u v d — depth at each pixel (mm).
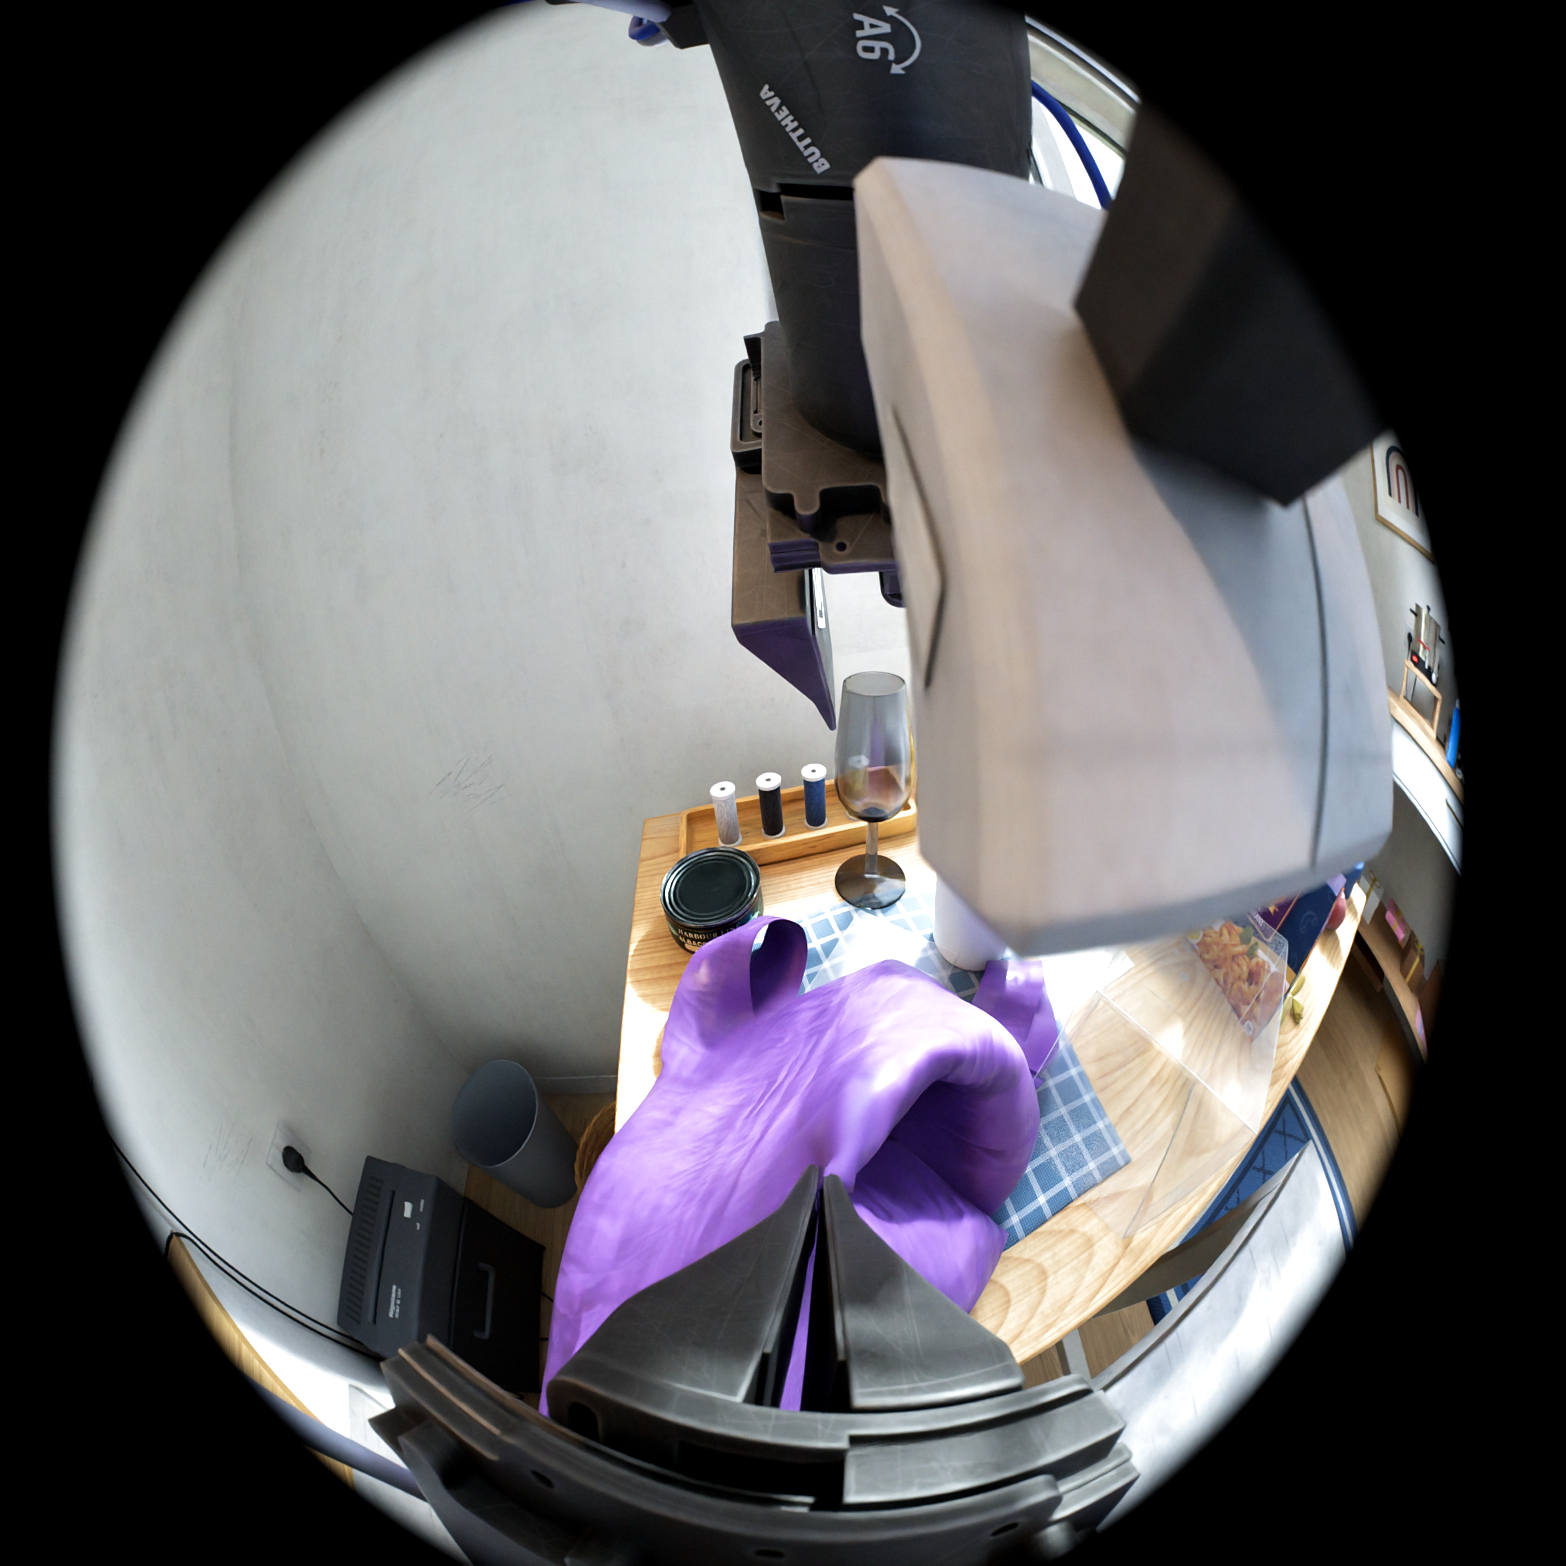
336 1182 369
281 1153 269
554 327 343
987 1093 138
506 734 559
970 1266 114
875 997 194
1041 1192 162
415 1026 759
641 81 149
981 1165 151
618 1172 180
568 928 721
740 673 572
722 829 429
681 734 598
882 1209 113
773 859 414
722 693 581
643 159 239
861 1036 155
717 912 336
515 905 686
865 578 536
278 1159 256
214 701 300
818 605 127
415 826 594
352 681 474
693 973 303
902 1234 105
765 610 111
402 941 695
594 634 522
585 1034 857
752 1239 58
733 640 552
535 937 722
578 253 300
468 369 340
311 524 355
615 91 154
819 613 128
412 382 323
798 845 411
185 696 230
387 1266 294
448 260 250
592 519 461
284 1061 359
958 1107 151
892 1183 130
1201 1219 356
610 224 287
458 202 201
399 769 549
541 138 179
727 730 604
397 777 554
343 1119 453
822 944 338
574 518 456
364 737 515
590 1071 924
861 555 88
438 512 413
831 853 421
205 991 224
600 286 329
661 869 434
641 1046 284
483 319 313
